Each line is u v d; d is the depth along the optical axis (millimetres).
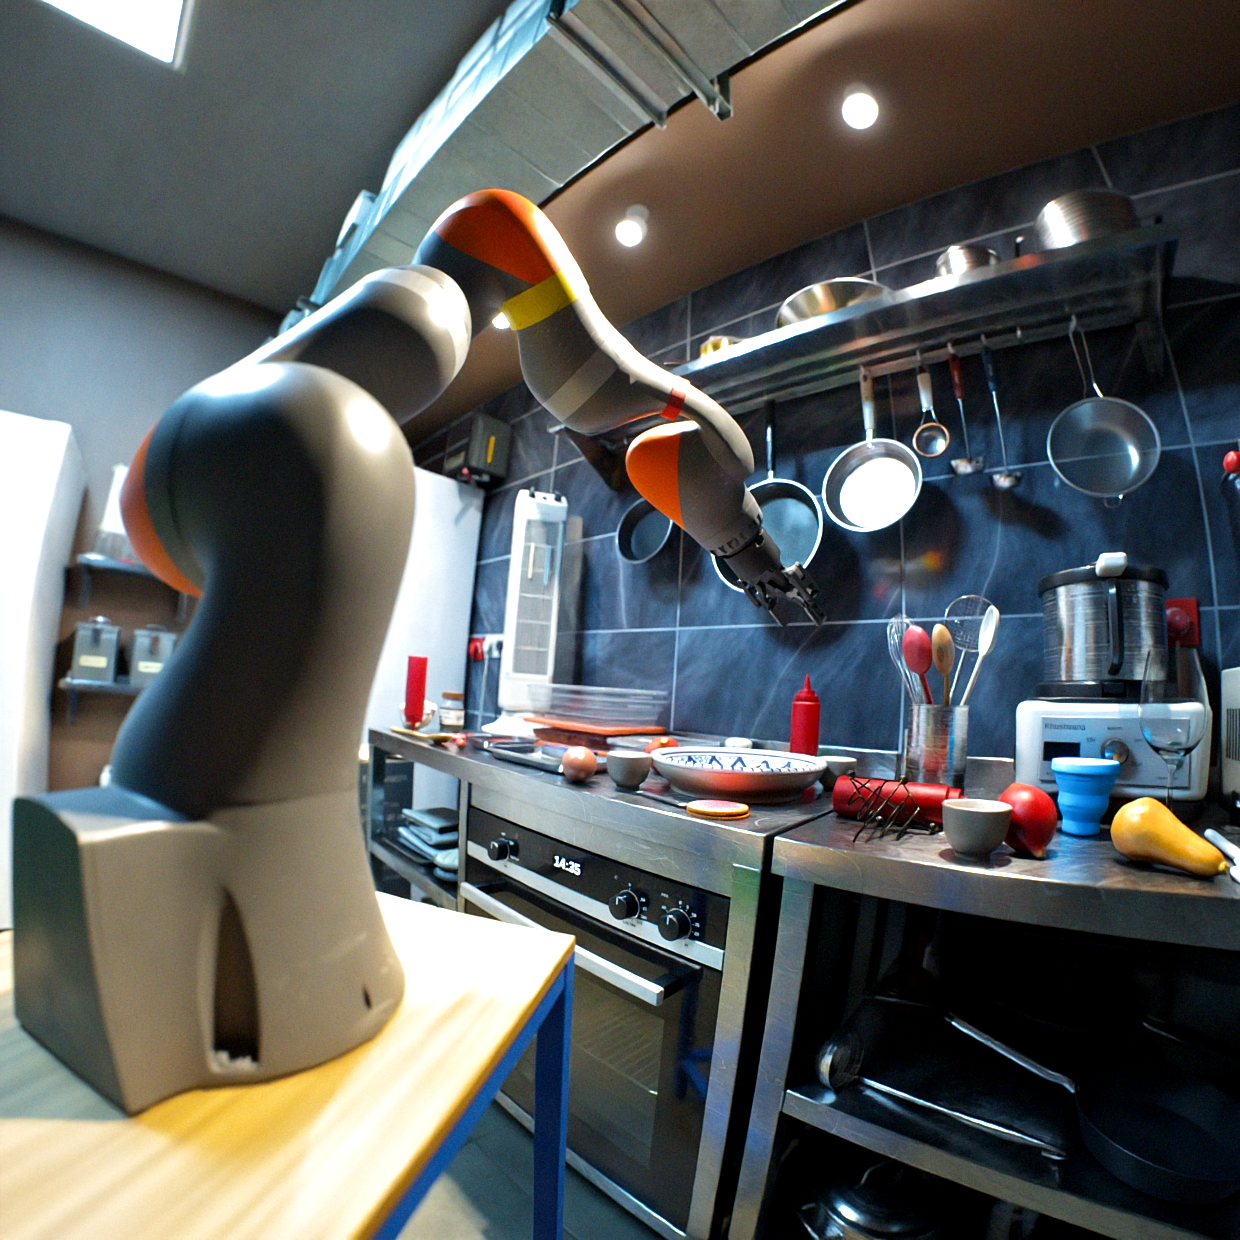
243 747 253
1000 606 927
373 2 923
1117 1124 361
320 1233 132
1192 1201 247
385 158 1481
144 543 281
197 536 262
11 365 1425
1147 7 483
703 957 626
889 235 1137
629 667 1574
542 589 1624
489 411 2364
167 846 217
